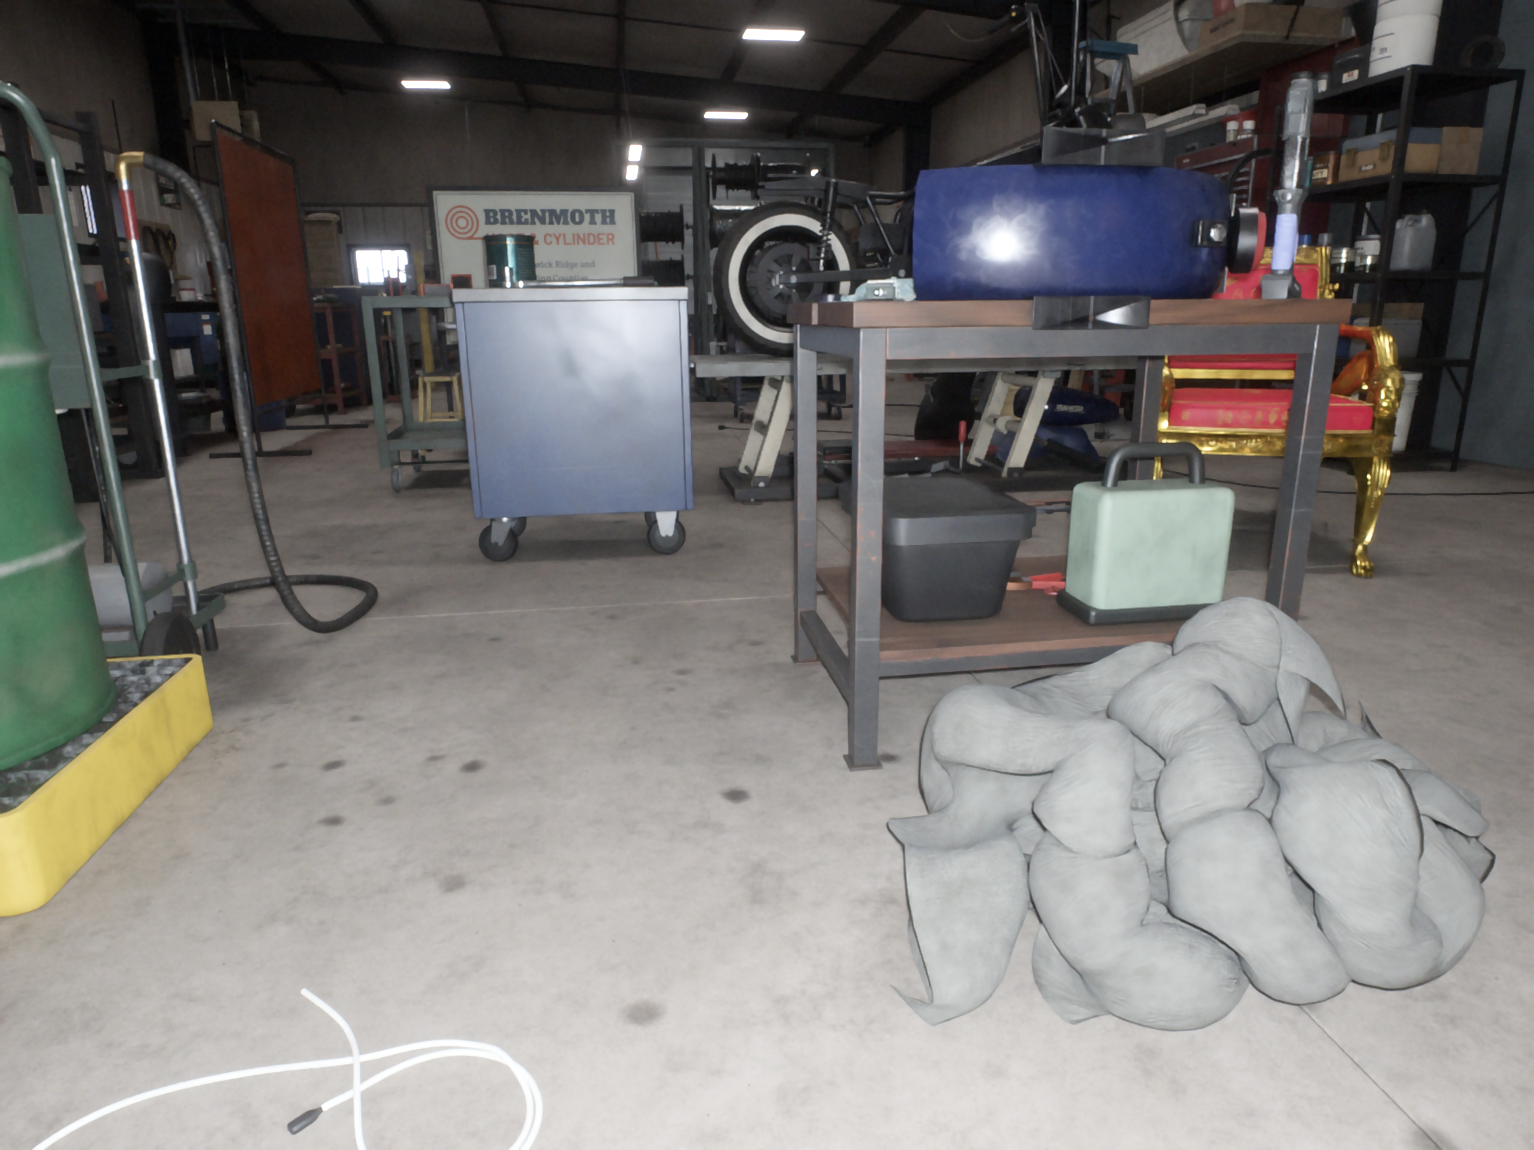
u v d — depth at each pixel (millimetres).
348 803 1620
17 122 3873
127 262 5078
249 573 3071
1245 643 1243
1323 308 1621
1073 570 1858
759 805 1602
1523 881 1361
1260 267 3265
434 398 9306
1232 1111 979
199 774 1725
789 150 16026
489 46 12347
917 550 1754
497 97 15292
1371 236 4882
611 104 15432
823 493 4144
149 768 1649
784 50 11510
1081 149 1475
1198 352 1617
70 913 1323
